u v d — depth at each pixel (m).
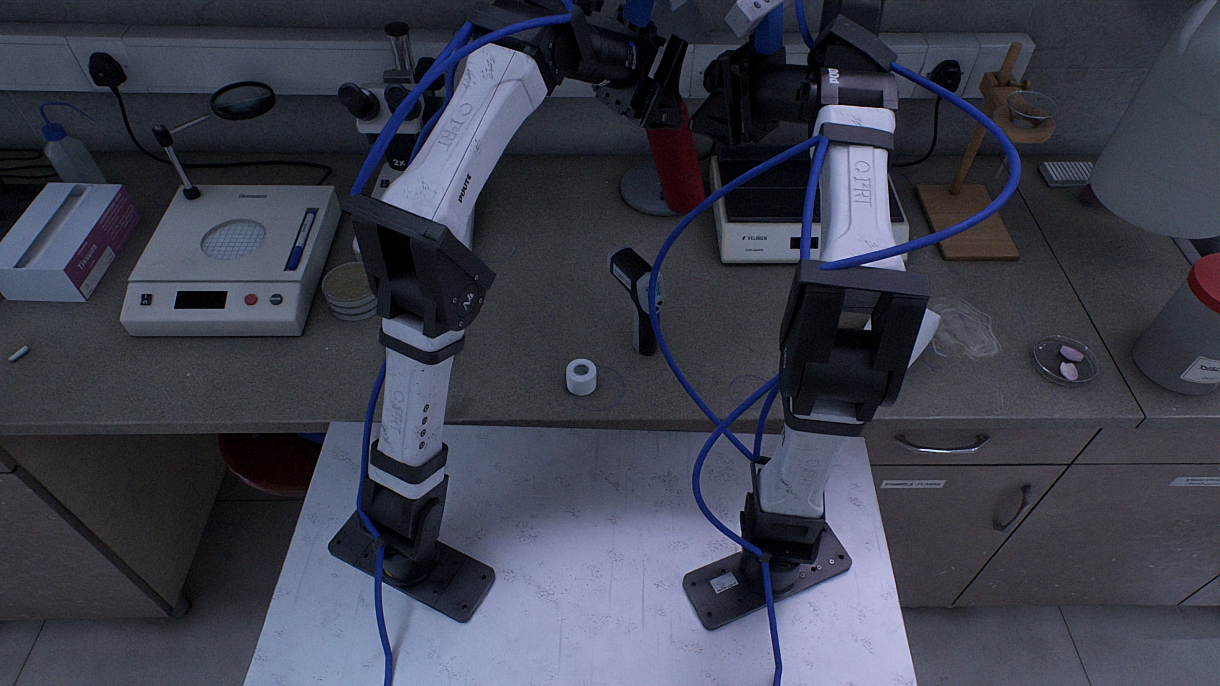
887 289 0.578
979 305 1.287
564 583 0.922
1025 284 1.321
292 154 1.519
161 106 1.446
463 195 0.691
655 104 0.858
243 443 1.469
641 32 0.841
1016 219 1.431
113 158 1.498
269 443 1.471
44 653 1.785
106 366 1.171
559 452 1.041
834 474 1.027
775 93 0.802
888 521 1.470
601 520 0.977
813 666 0.866
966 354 1.217
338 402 1.135
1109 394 1.171
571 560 0.941
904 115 1.490
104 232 1.293
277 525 1.998
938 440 1.264
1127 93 1.466
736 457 1.041
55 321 1.227
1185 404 1.161
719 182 1.390
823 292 0.584
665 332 1.236
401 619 0.891
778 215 1.324
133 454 1.599
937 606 1.782
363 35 1.322
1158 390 1.178
